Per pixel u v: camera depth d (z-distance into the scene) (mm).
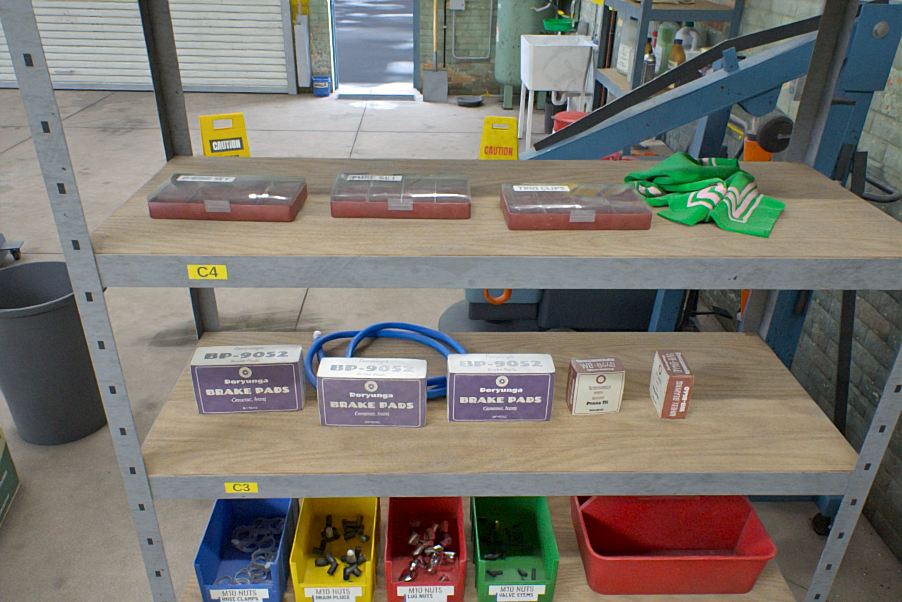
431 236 993
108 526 2163
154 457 1137
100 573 2008
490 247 963
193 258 928
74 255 918
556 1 6762
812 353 2554
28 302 2547
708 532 1450
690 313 2947
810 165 1330
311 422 1224
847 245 992
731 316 3038
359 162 1295
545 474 1125
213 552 1377
